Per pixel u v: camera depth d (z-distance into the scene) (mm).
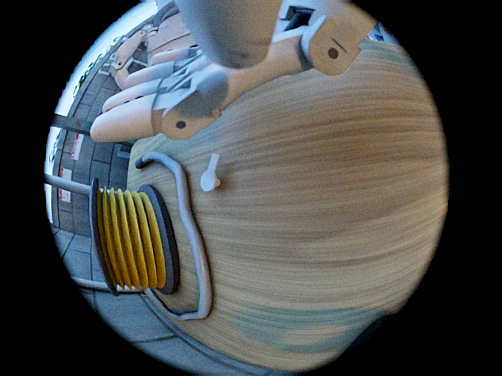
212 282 126
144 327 107
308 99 100
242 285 108
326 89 92
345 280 66
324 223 85
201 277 118
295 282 86
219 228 129
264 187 111
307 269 84
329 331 52
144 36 68
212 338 114
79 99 339
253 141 122
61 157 276
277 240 100
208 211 139
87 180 561
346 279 66
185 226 136
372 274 55
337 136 86
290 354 55
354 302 54
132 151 353
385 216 61
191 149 167
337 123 87
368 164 73
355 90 78
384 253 54
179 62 56
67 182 130
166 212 175
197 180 153
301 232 92
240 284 109
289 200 100
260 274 102
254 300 99
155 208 172
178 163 165
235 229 120
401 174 56
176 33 76
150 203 182
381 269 51
